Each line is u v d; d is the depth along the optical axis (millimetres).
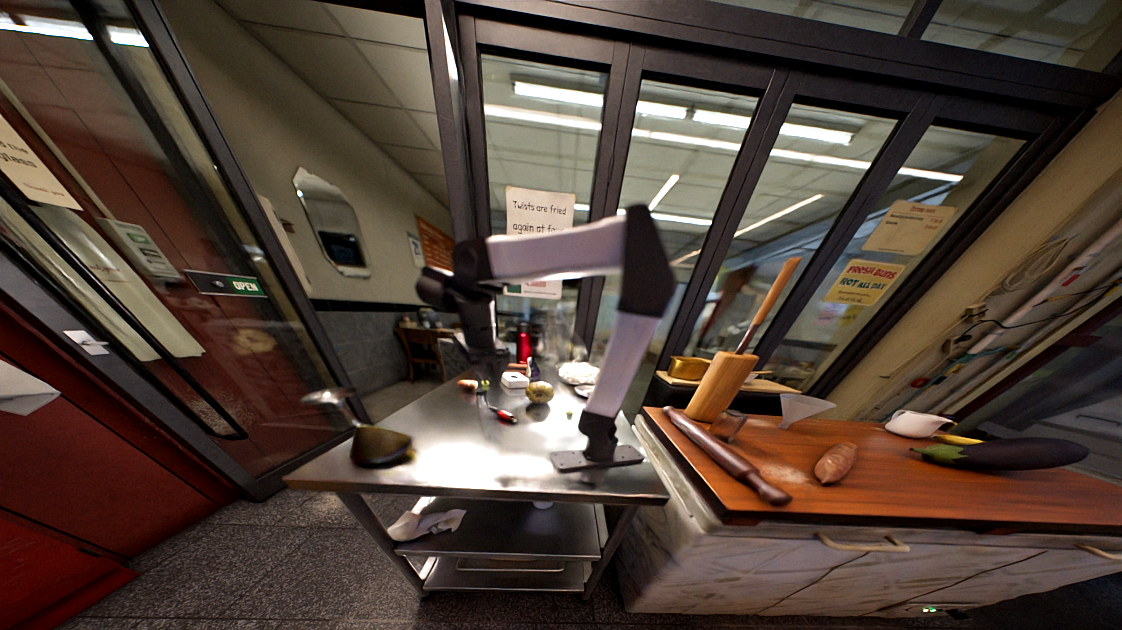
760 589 708
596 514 801
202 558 944
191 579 875
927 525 459
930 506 469
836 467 521
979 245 1132
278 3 1288
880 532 485
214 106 1345
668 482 656
